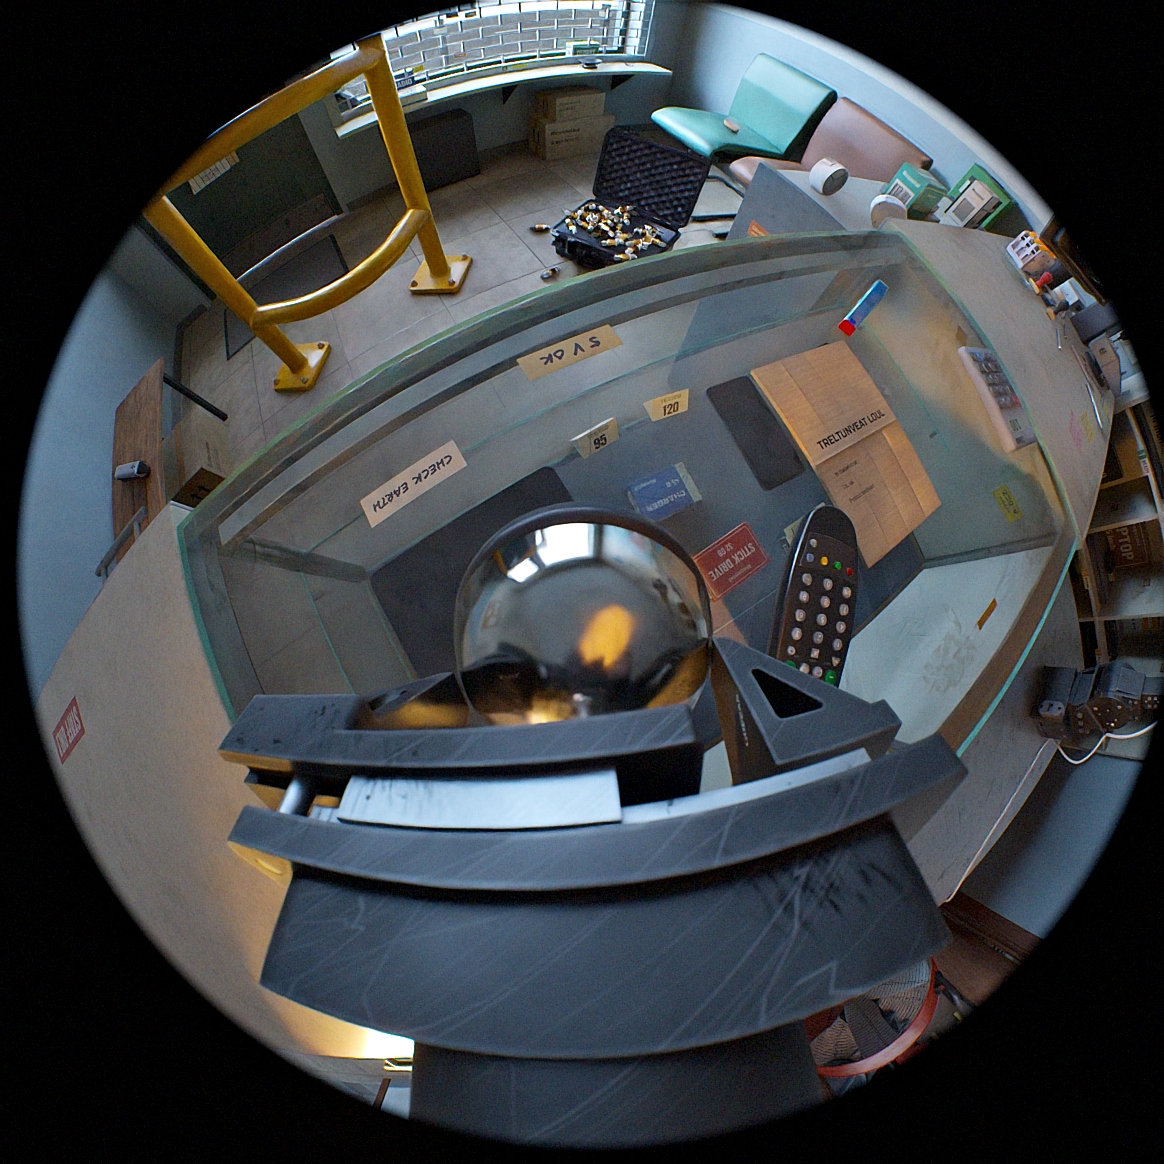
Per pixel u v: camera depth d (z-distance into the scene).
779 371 0.270
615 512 0.110
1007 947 0.450
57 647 0.355
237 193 0.809
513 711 0.092
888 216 0.427
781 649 0.225
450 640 0.394
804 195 0.433
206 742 0.204
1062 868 0.496
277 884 0.193
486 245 1.344
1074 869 0.441
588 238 1.219
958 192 0.600
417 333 1.265
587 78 1.085
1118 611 0.602
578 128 1.292
